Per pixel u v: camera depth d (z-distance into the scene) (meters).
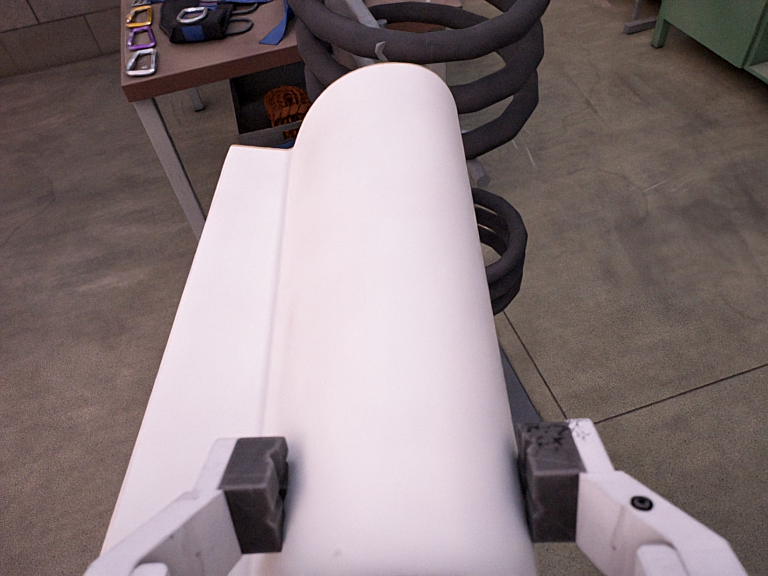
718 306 1.559
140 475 0.148
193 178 2.157
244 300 0.192
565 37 2.586
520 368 1.490
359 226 0.161
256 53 1.221
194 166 2.206
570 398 1.422
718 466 1.280
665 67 2.350
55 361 1.648
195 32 1.252
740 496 1.234
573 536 0.112
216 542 0.110
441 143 0.193
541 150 2.072
